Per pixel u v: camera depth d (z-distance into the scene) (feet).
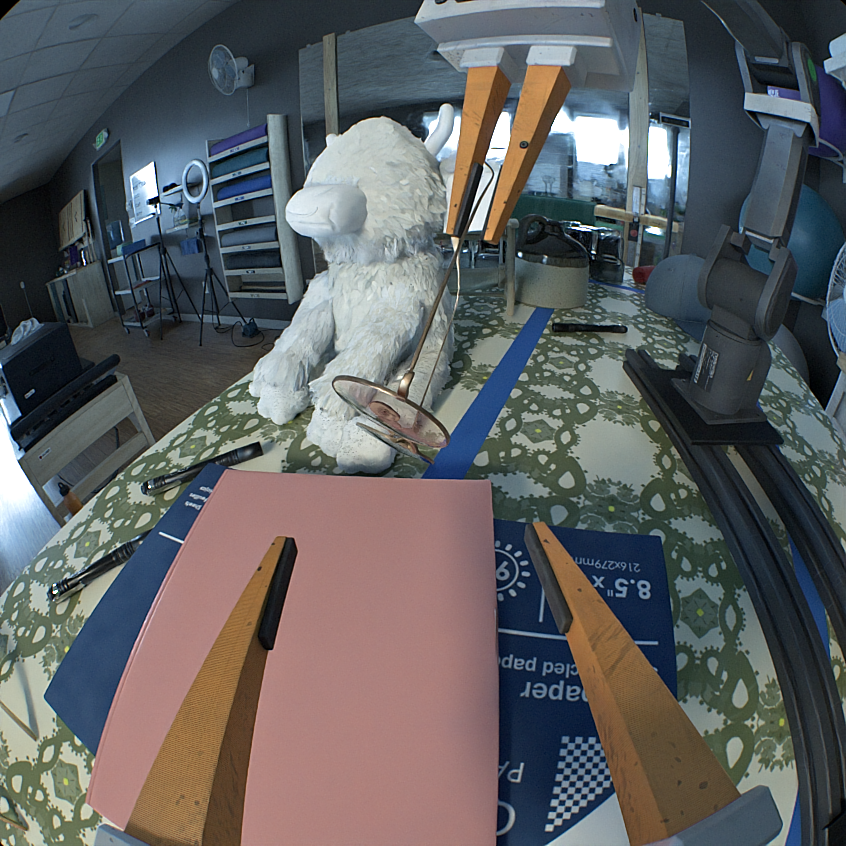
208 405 1.430
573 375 1.523
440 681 0.434
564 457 1.124
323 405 1.099
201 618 0.490
